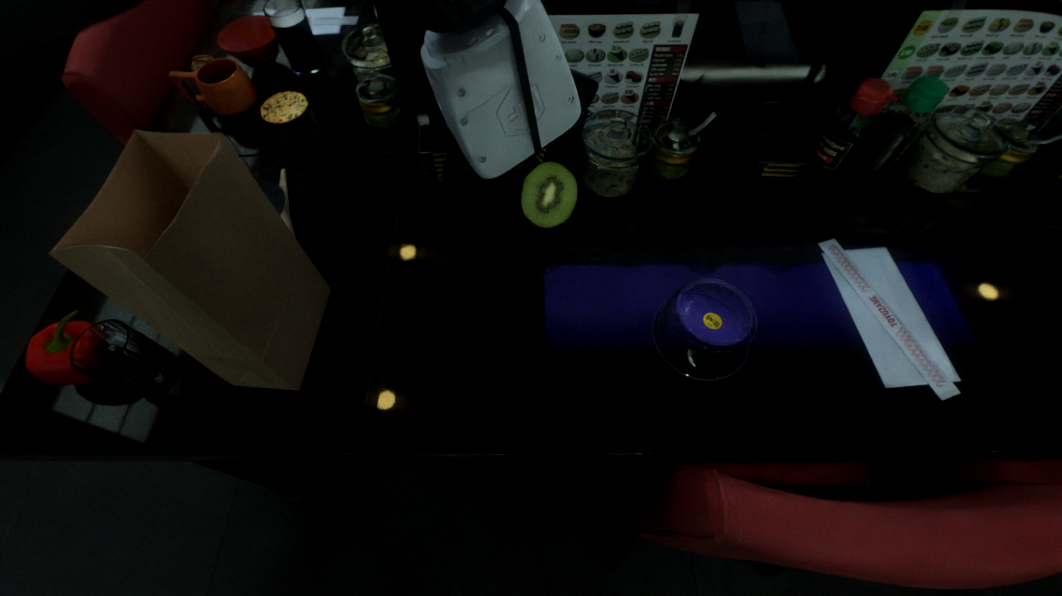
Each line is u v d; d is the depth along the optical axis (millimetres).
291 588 1139
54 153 1907
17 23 114
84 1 126
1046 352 610
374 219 746
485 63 312
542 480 1246
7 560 1181
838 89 717
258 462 1027
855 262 684
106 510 1236
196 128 863
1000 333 625
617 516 1014
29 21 117
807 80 704
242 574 1156
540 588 1126
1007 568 404
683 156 713
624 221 731
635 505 757
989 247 692
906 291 658
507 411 591
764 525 425
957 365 605
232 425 591
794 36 647
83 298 689
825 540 418
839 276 673
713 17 626
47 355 570
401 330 650
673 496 552
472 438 576
